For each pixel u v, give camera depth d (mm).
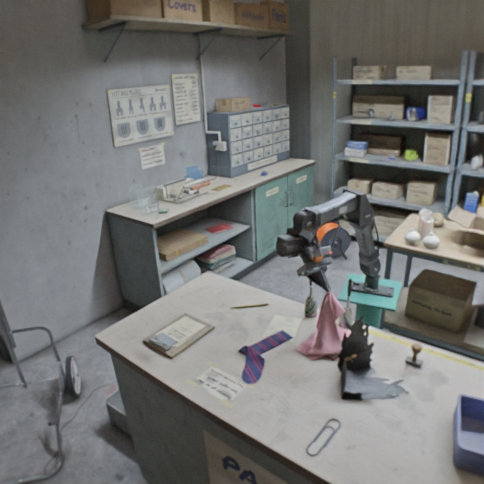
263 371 1159
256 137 3724
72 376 2202
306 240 1269
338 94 4221
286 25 3684
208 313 1476
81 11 2429
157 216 2699
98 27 2506
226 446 1088
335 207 1290
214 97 3584
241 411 1016
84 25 2430
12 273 2451
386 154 3870
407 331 2369
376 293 1526
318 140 4573
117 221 2868
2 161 2263
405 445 869
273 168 3874
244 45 3750
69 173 2636
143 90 2948
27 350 2629
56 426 1894
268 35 3768
